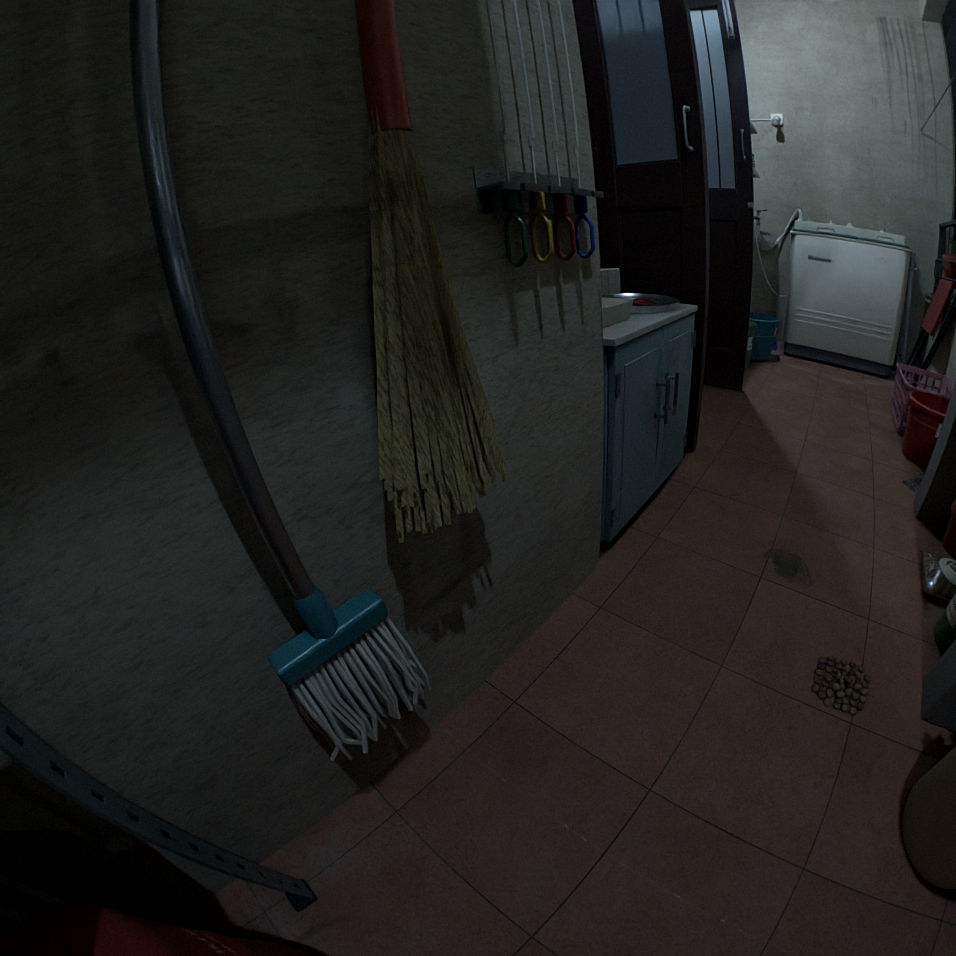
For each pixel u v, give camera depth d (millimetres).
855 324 1942
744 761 541
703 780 533
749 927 308
